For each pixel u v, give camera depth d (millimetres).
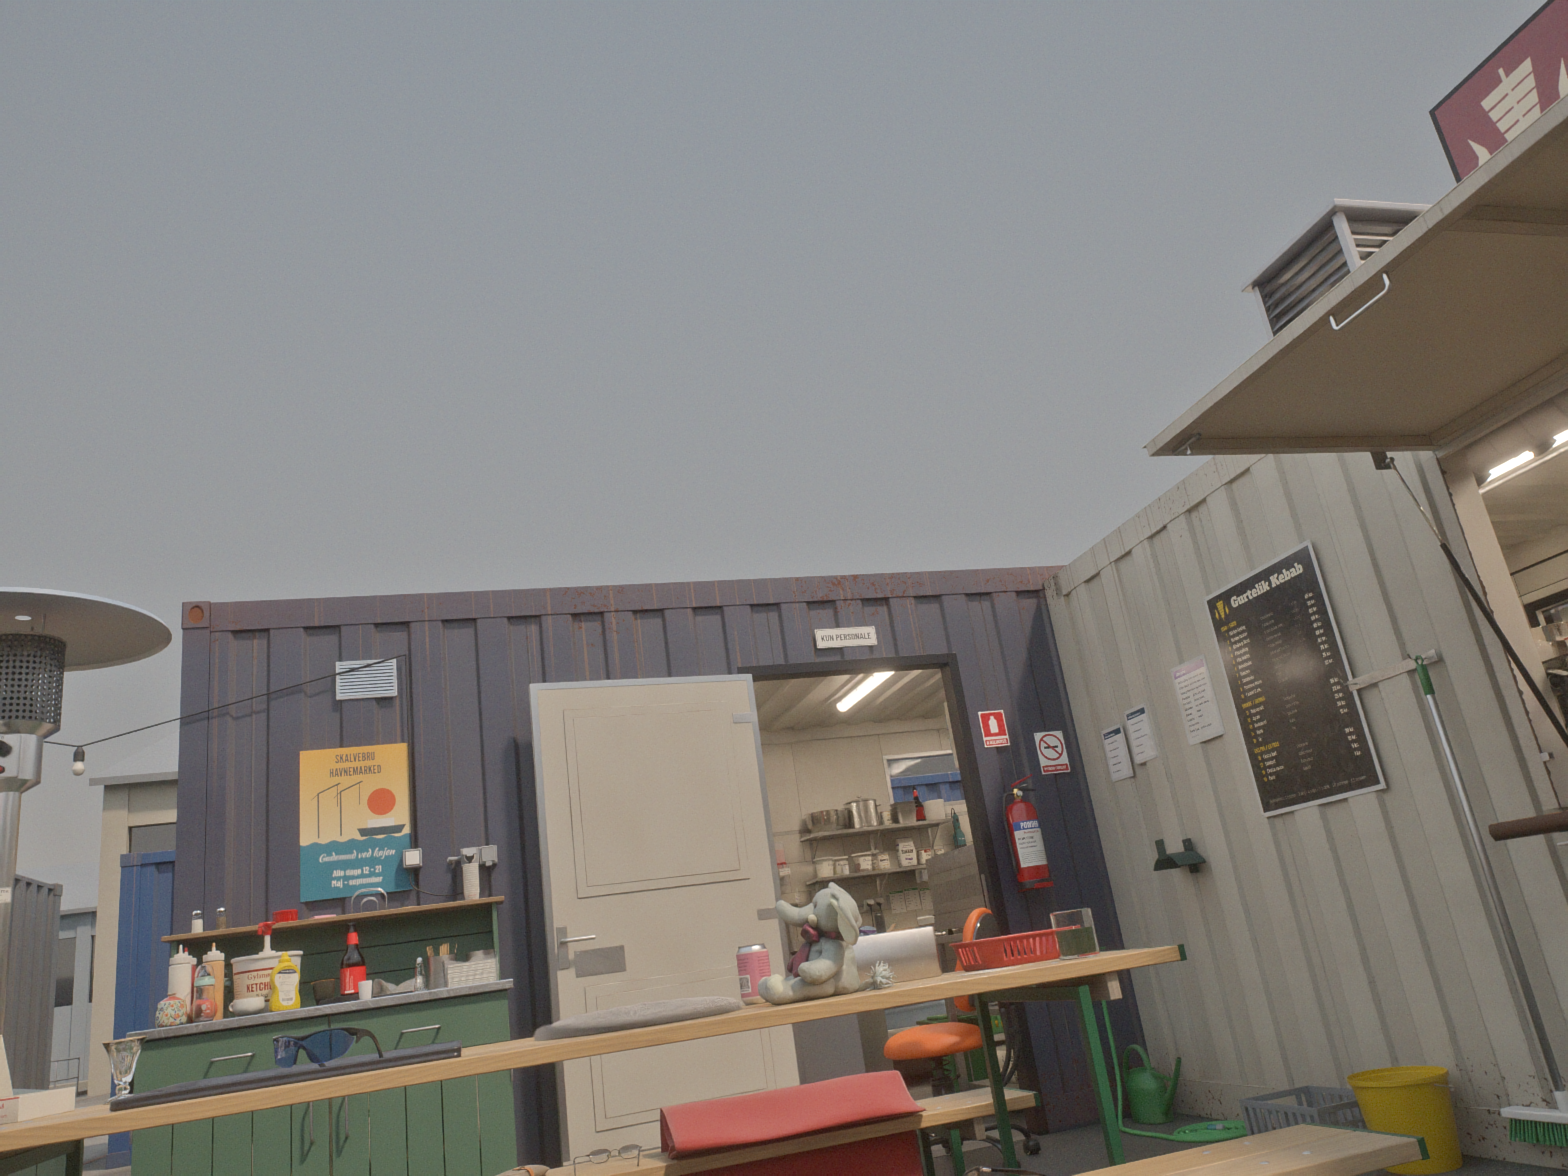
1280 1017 4236
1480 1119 3388
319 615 4756
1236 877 4424
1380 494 3674
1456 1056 3472
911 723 8513
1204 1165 1680
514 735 4800
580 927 4474
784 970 4690
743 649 5197
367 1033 1896
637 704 4872
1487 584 3307
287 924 4153
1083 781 5416
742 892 4744
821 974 2016
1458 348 2854
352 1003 3765
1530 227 2278
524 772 4772
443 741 4713
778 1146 2482
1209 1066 4656
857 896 7995
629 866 4616
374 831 4522
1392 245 2316
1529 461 4652
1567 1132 3066
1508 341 2858
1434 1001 3537
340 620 4771
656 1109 4334
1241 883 4411
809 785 8184
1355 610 3774
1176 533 4678
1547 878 3150
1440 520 3453
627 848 4639
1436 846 3503
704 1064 4449
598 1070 4312
